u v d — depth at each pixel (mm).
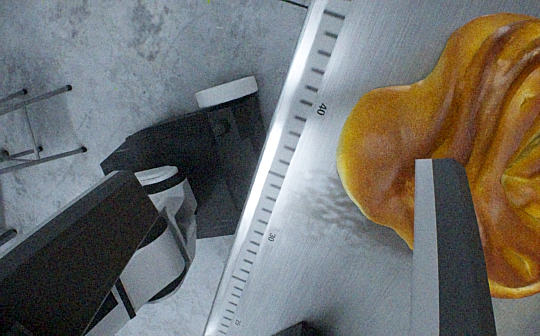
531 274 147
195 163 1070
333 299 240
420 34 159
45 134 1388
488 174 138
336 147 193
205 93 937
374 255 217
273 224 225
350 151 161
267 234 229
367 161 154
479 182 141
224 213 1124
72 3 1114
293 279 241
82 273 80
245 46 1047
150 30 1094
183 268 689
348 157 163
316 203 211
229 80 1104
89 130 1321
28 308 66
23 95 1332
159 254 630
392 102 149
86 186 1450
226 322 277
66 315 75
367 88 176
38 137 1405
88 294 81
